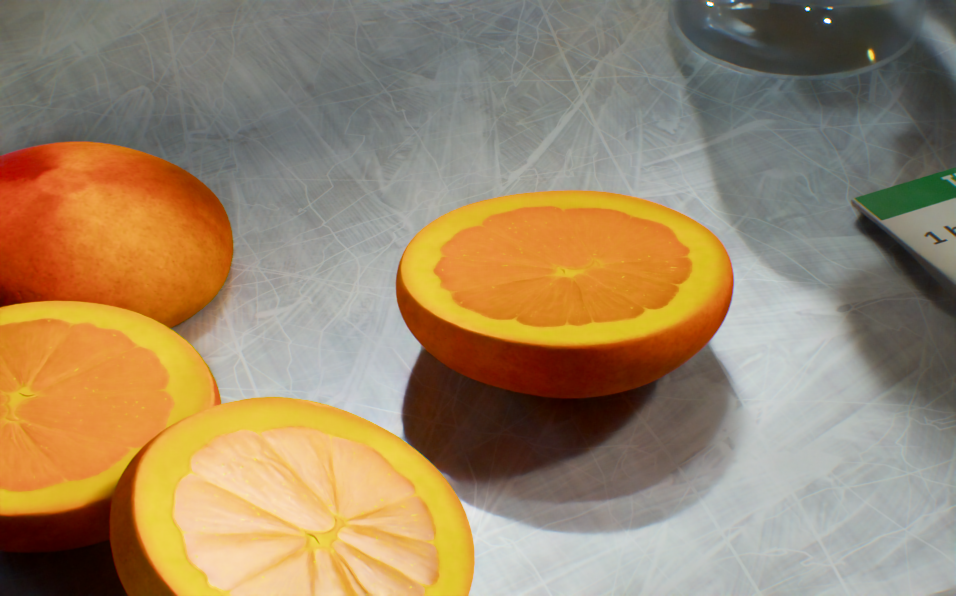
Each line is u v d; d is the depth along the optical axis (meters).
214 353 0.651
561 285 0.621
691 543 0.598
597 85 0.745
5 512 0.564
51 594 0.584
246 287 0.672
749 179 0.710
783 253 0.684
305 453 0.569
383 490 0.571
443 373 0.645
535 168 0.713
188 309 0.656
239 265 0.679
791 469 0.618
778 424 0.631
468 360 0.610
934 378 0.644
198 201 0.666
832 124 0.730
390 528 0.565
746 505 0.608
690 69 0.752
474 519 0.604
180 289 0.651
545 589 0.586
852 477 0.616
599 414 0.633
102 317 0.612
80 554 0.595
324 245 0.686
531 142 0.723
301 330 0.658
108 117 0.732
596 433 0.628
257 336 0.656
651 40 0.764
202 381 0.595
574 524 0.603
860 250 0.685
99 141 0.723
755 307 0.666
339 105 0.737
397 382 0.642
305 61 0.755
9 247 0.643
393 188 0.706
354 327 0.659
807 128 0.729
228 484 0.555
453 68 0.752
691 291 0.618
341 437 0.576
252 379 0.643
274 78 0.748
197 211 0.662
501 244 0.637
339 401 0.637
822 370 0.646
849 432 0.628
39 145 0.721
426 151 0.719
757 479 0.615
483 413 0.633
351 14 0.774
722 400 0.637
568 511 0.606
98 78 0.747
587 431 0.628
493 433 0.628
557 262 0.630
